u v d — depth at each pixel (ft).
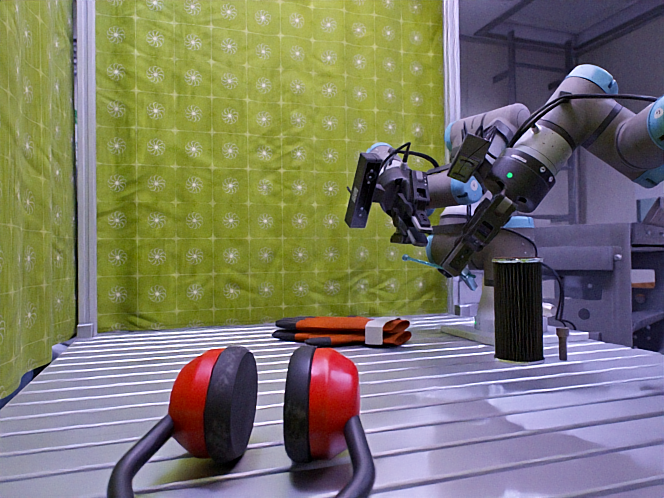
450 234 3.317
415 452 1.333
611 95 1.838
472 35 9.649
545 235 5.220
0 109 1.903
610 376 2.064
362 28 4.109
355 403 1.196
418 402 1.741
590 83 1.983
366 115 4.105
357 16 4.104
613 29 9.373
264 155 3.856
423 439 1.394
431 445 1.353
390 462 1.243
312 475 1.176
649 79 9.075
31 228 2.358
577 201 10.563
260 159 3.840
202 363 1.252
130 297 3.536
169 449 1.347
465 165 2.018
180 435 1.181
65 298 3.139
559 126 1.980
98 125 3.488
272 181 3.870
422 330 3.365
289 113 3.889
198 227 3.686
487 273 3.060
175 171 3.643
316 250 3.947
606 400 1.752
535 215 9.467
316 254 3.946
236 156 3.764
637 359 2.379
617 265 4.739
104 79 3.518
